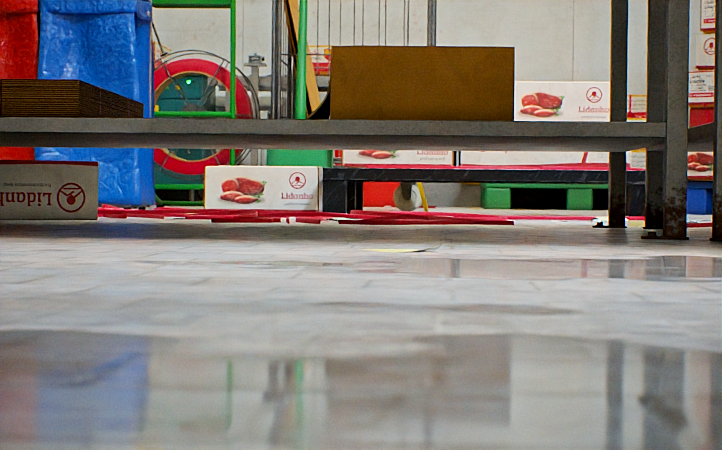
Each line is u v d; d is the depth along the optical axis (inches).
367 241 112.55
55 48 269.67
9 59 272.63
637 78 403.62
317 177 230.28
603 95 244.20
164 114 304.04
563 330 40.43
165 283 59.14
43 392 27.03
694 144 140.59
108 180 268.69
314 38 407.91
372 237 122.74
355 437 22.42
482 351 34.83
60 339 36.62
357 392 27.46
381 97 137.63
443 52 137.33
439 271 70.34
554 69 404.74
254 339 37.11
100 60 270.15
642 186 243.83
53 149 269.11
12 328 39.38
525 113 245.06
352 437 22.41
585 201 354.13
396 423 23.82
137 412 24.71
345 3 407.31
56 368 30.68
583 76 404.36
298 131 126.86
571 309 47.86
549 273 69.55
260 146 160.55
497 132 126.00
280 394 27.09
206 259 80.24
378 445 21.73
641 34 403.36
